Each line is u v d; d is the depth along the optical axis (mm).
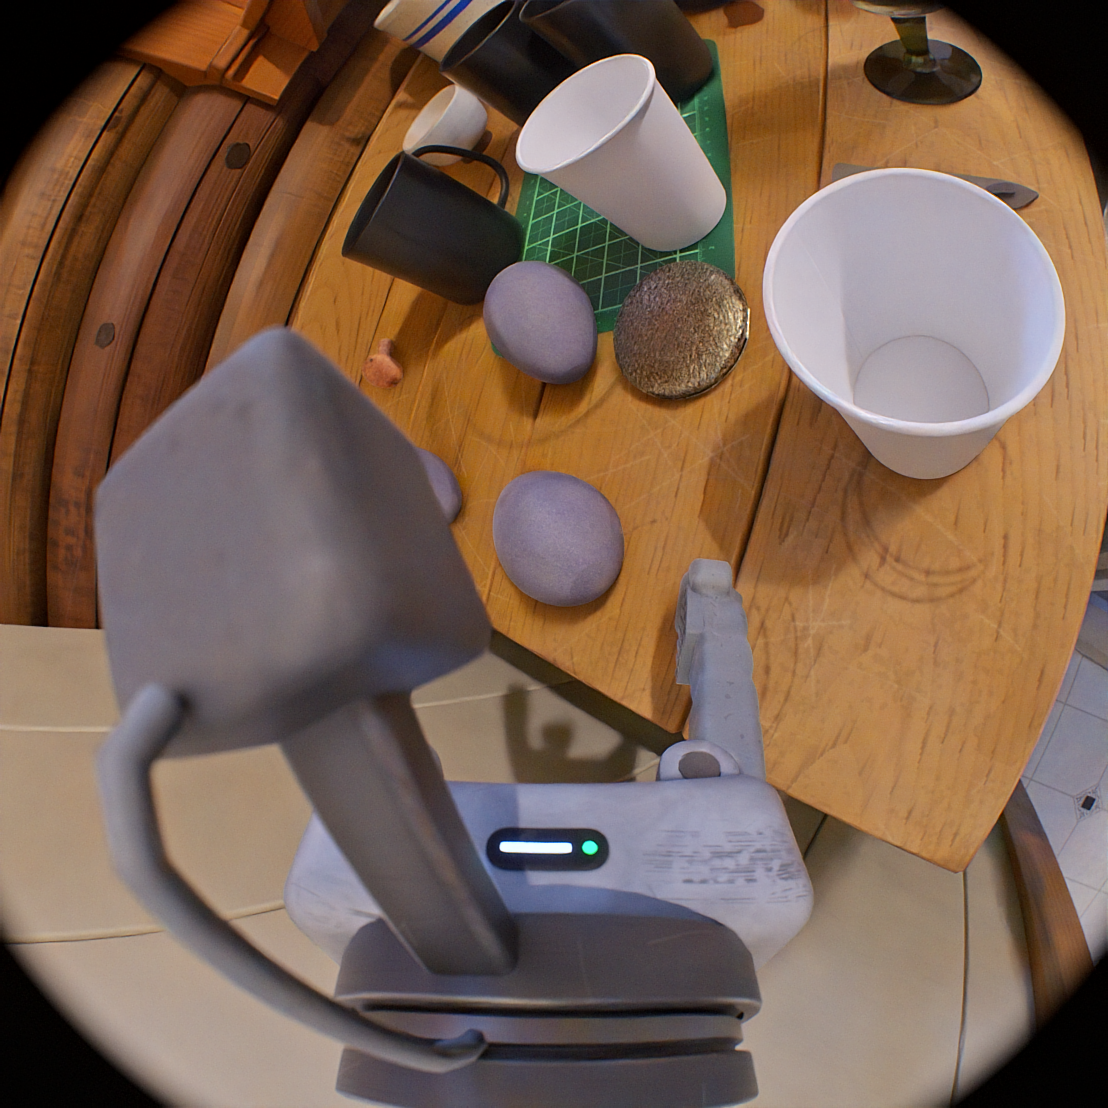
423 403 381
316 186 382
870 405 160
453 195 254
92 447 313
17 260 188
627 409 248
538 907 58
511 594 294
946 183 73
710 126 211
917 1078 112
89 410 302
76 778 188
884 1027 157
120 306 290
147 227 277
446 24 270
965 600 139
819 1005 184
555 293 222
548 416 285
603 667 246
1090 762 506
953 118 118
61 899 113
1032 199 100
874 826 150
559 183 181
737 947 52
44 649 275
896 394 152
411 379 399
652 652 228
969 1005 155
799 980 207
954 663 139
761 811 72
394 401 415
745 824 69
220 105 262
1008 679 124
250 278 384
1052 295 59
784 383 194
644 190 178
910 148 138
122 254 274
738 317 193
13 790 144
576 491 212
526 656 701
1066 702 570
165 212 282
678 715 217
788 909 55
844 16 140
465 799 75
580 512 205
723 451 211
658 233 211
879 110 144
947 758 135
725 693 120
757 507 205
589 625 254
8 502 255
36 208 180
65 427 295
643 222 202
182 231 304
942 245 95
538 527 204
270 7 200
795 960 225
